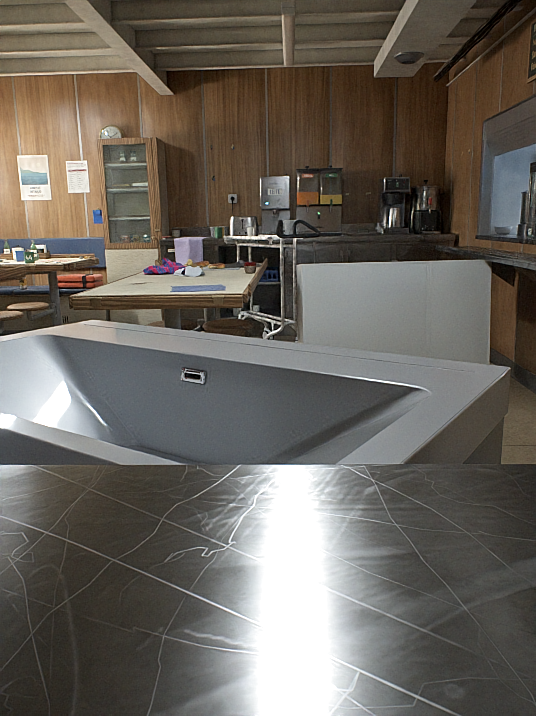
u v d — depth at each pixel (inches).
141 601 4.78
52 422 35.54
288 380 30.57
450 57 194.62
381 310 140.25
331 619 4.52
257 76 216.94
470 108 189.20
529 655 4.11
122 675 4.00
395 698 3.77
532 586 4.88
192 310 213.41
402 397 27.02
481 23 169.74
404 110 217.43
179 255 207.92
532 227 164.59
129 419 37.03
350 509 6.23
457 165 204.57
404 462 18.49
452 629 4.39
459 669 4.00
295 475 7.09
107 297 97.02
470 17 168.74
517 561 5.23
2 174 228.36
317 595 4.82
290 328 215.36
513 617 4.50
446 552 5.40
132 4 150.81
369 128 219.28
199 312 213.47
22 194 229.55
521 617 4.50
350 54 195.65
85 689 3.89
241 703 3.75
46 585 5.02
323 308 139.57
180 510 6.29
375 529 5.82
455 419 22.54
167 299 96.60
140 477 7.13
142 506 6.39
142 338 39.30
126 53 165.39
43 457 21.11
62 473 7.29
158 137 223.04
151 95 219.86
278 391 30.90
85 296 97.62
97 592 4.91
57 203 229.92
